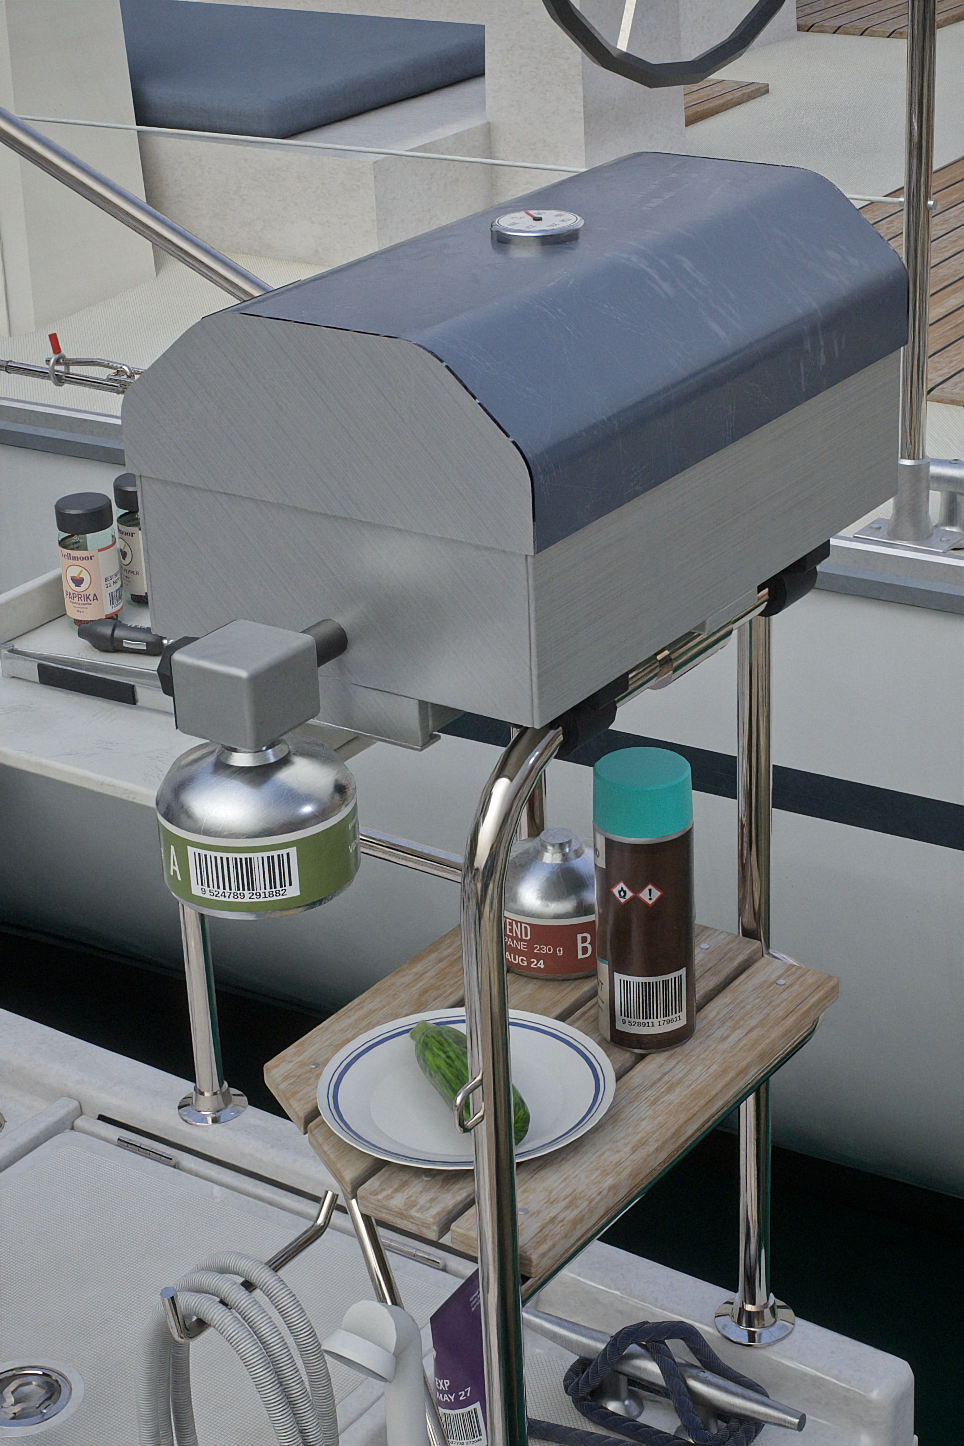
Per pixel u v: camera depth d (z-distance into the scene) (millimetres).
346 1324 1594
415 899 2996
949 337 2997
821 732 2535
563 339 1441
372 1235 1815
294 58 3712
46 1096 2501
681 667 1595
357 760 2890
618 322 1477
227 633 1441
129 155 3494
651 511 1482
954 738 2457
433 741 1498
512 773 1484
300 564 1487
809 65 4376
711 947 1931
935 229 3378
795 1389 2065
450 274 1496
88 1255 2264
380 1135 1712
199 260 1956
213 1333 2160
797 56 4449
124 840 3240
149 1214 2315
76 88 3460
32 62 3418
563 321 1450
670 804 1730
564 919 1871
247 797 1420
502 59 3498
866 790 2537
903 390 2384
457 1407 1974
